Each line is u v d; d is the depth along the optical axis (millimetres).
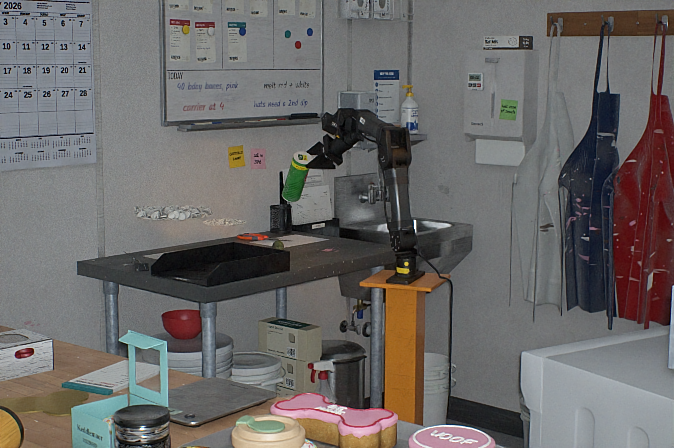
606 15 4047
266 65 4046
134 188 3665
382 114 4589
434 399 4513
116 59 3558
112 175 3592
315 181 4307
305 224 4178
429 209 4706
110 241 3613
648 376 2304
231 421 1868
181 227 3835
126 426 1301
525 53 4197
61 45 3381
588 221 4111
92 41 3464
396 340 3434
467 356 4656
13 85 3271
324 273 3468
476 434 1638
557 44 4140
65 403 1949
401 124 4627
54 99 3382
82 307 3556
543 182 4141
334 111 4369
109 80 3545
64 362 2224
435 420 4536
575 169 4133
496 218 4485
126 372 2127
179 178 3806
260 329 4012
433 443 1598
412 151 4733
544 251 4232
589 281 4110
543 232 4219
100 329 3618
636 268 3979
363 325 4637
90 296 3575
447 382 4542
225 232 3994
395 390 3458
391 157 3417
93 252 3567
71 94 3426
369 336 4679
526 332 4448
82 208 3517
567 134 4183
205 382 2030
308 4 4178
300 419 1766
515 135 4253
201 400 1923
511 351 4505
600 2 4078
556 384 2424
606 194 4005
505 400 4551
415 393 3441
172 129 3761
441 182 4649
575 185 4136
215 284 3134
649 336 2645
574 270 4230
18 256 3359
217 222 3786
